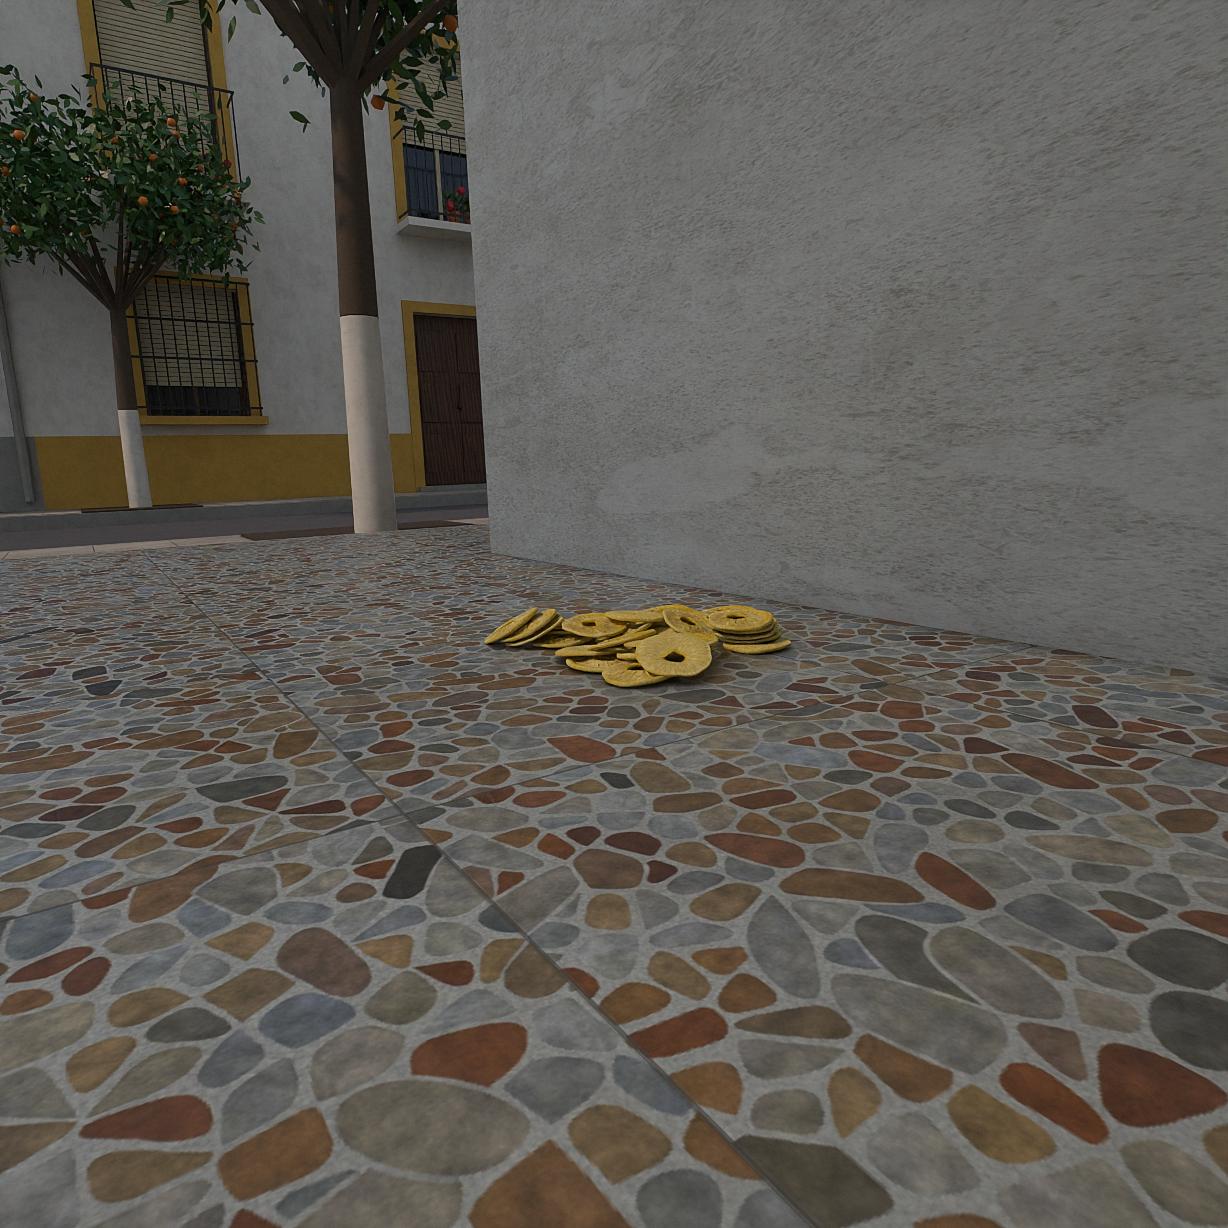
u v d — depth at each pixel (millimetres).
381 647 872
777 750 525
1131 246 674
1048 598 768
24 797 490
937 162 807
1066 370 729
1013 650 765
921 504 870
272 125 9199
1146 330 672
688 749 532
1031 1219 200
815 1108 236
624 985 294
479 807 453
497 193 1573
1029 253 743
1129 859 372
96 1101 248
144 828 441
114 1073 260
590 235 1327
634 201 1219
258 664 813
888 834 404
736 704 626
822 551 995
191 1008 290
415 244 10234
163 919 349
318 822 440
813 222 944
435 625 985
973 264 789
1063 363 730
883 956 306
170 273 8818
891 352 878
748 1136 227
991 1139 224
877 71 851
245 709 658
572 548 1502
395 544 2085
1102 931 317
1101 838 393
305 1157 225
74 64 8175
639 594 1164
